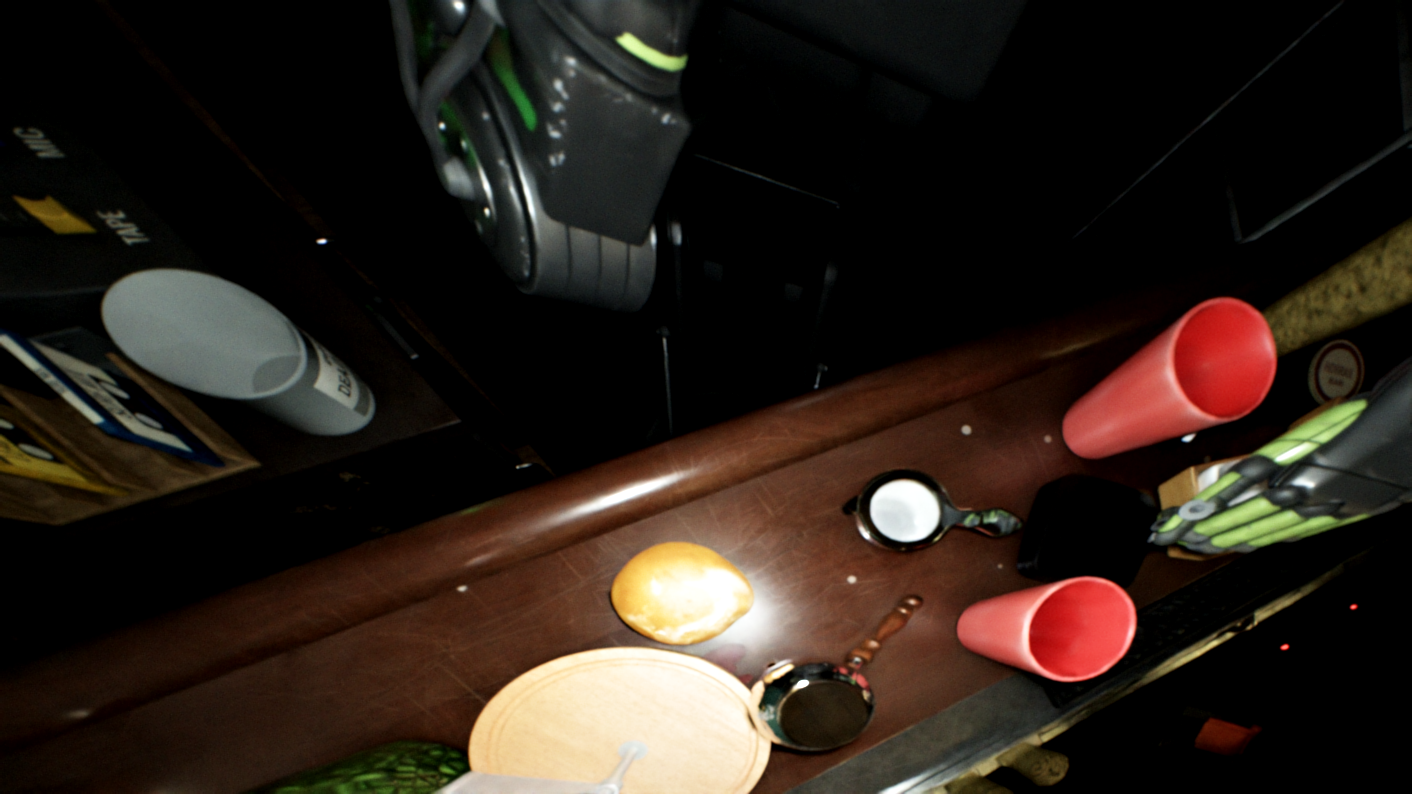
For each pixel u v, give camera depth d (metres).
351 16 0.895
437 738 0.266
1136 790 1.852
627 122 0.151
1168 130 1.433
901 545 0.280
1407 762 1.201
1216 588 0.451
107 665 0.203
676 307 0.628
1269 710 1.610
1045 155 1.338
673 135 0.160
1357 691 1.524
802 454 0.285
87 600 0.402
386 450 0.369
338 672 0.246
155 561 0.388
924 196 1.265
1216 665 1.996
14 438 0.280
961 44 0.238
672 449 0.252
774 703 0.229
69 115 0.269
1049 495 0.327
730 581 0.251
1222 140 0.920
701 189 0.419
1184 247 1.533
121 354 0.307
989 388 0.316
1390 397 0.176
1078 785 1.751
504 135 0.161
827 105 0.296
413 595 0.241
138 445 0.302
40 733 0.211
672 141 0.162
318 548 0.479
